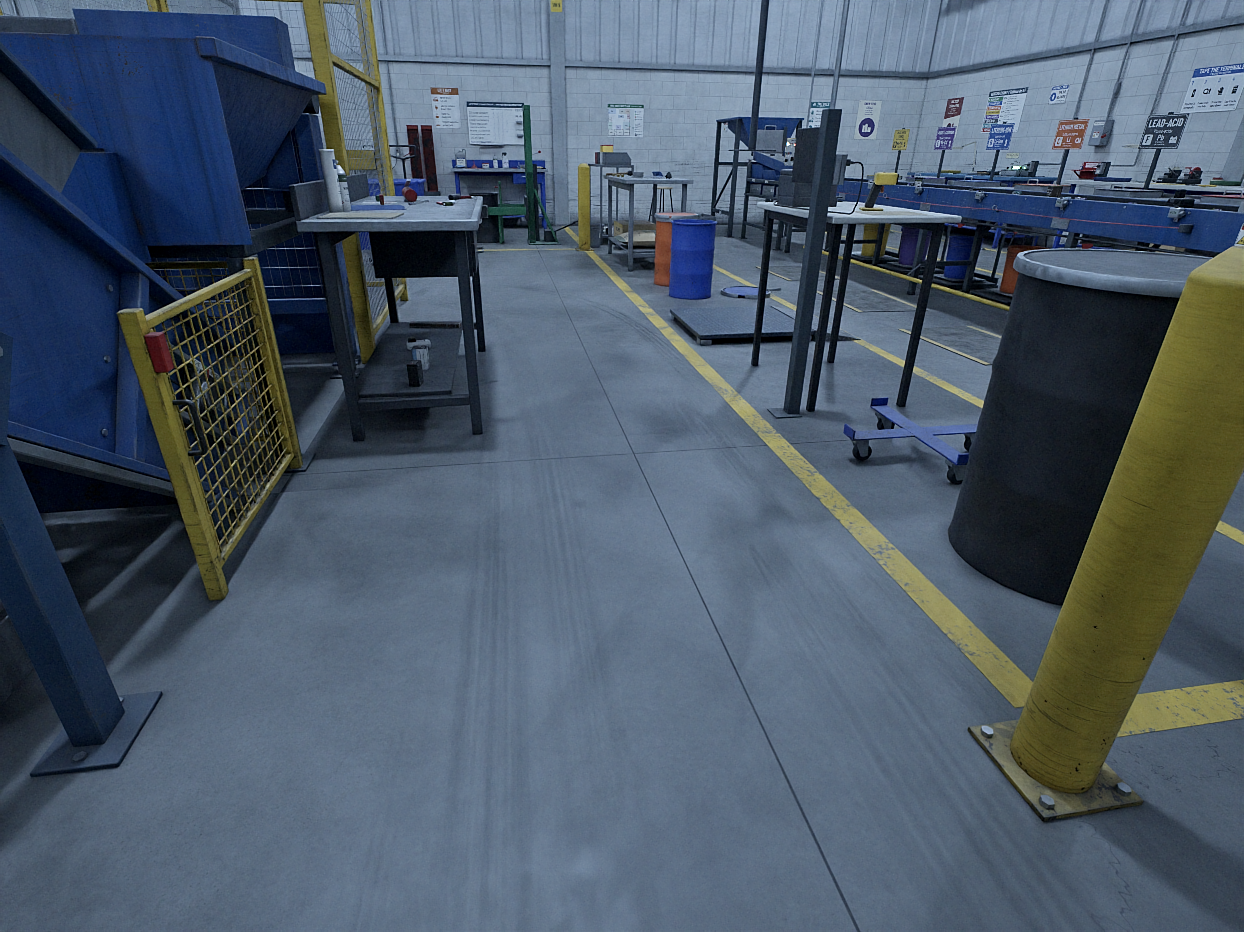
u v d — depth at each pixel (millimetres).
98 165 1869
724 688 1528
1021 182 9204
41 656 1244
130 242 2006
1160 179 7021
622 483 2474
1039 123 9002
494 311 5129
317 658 1606
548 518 2232
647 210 11376
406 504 2311
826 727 1427
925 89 11292
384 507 2290
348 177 3185
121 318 1465
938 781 1306
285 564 1969
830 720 1445
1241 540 2143
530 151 8461
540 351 4108
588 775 1311
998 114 9710
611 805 1251
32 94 1409
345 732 1402
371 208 2896
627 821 1222
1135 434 1039
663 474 2547
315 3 3073
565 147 10687
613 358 3983
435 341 3540
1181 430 970
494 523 2198
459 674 1561
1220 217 3325
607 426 2989
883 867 1147
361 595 1835
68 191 1730
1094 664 1153
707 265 5538
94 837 1183
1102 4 7975
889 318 5037
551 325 4730
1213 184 6566
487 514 2252
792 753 1364
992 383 1900
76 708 1306
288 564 1969
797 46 10694
